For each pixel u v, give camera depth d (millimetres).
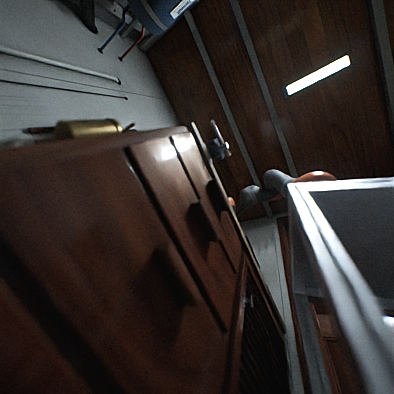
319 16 1198
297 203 406
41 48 782
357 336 160
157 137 441
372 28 1131
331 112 1383
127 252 243
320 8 1181
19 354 135
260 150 1679
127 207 268
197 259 386
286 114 1490
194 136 643
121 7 1198
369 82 1244
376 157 1401
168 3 908
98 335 184
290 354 788
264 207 1903
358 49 1198
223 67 1509
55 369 149
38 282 159
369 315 173
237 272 608
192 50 1536
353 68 1243
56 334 171
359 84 1265
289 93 1374
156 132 444
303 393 668
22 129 625
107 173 256
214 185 574
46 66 776
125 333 207
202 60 1541
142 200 300
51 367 148
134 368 204
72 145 245
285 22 1266
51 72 787
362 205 462
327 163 1533
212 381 306
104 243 220
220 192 577
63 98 797
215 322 369
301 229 354
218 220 557
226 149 682
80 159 228
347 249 516
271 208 1880
